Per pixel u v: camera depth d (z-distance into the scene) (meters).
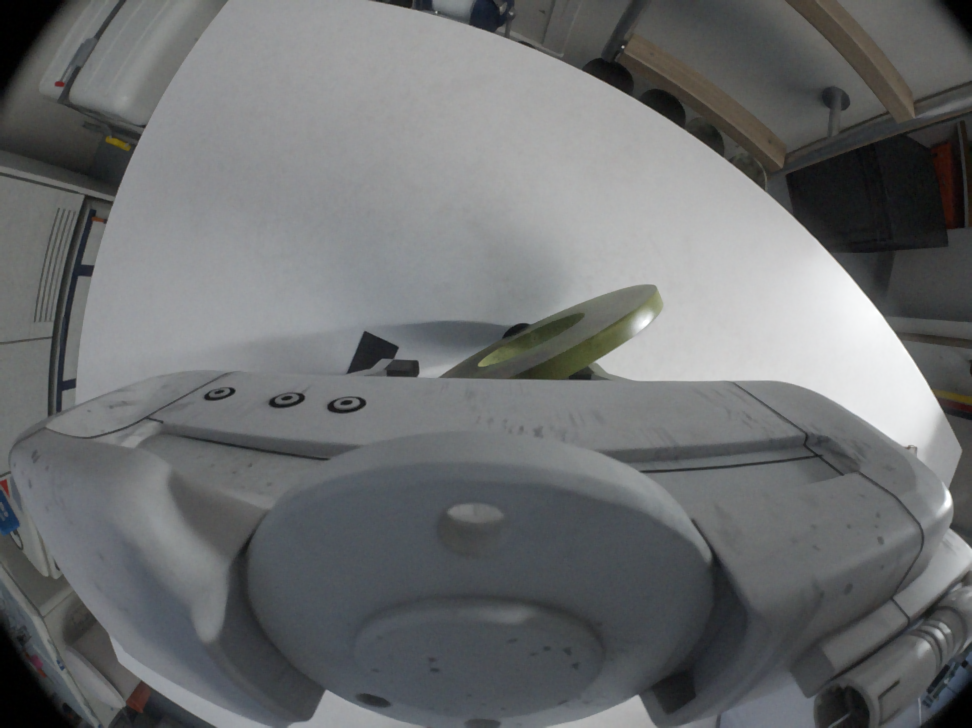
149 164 0.185
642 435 0.062
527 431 0.063
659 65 0.435
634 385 0.086
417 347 0.227
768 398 0.078
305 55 0.190
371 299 0.220
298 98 0.195
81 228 0.550
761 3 0.296
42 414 0.519
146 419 0.054
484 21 0.390
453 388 0.082
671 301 0.238
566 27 0.553
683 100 0.471
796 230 0.241
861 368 0.268
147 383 0.067
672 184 0.227
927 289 0.805
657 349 0.241
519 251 0.225
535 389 0.083
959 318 0.640
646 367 0.242
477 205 0.219
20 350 0.407
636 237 0.230
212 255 0.204
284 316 0.216
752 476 0.051
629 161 0.223
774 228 0.239
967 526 0.562
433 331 0.226
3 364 0.349
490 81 0.207
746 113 0.456
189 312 0.207
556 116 0.215
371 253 0.217
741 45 0.401
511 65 0.207
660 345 0.241
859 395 0.272
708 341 0.244
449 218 0.218
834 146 0.363
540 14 0.551
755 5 0.306
